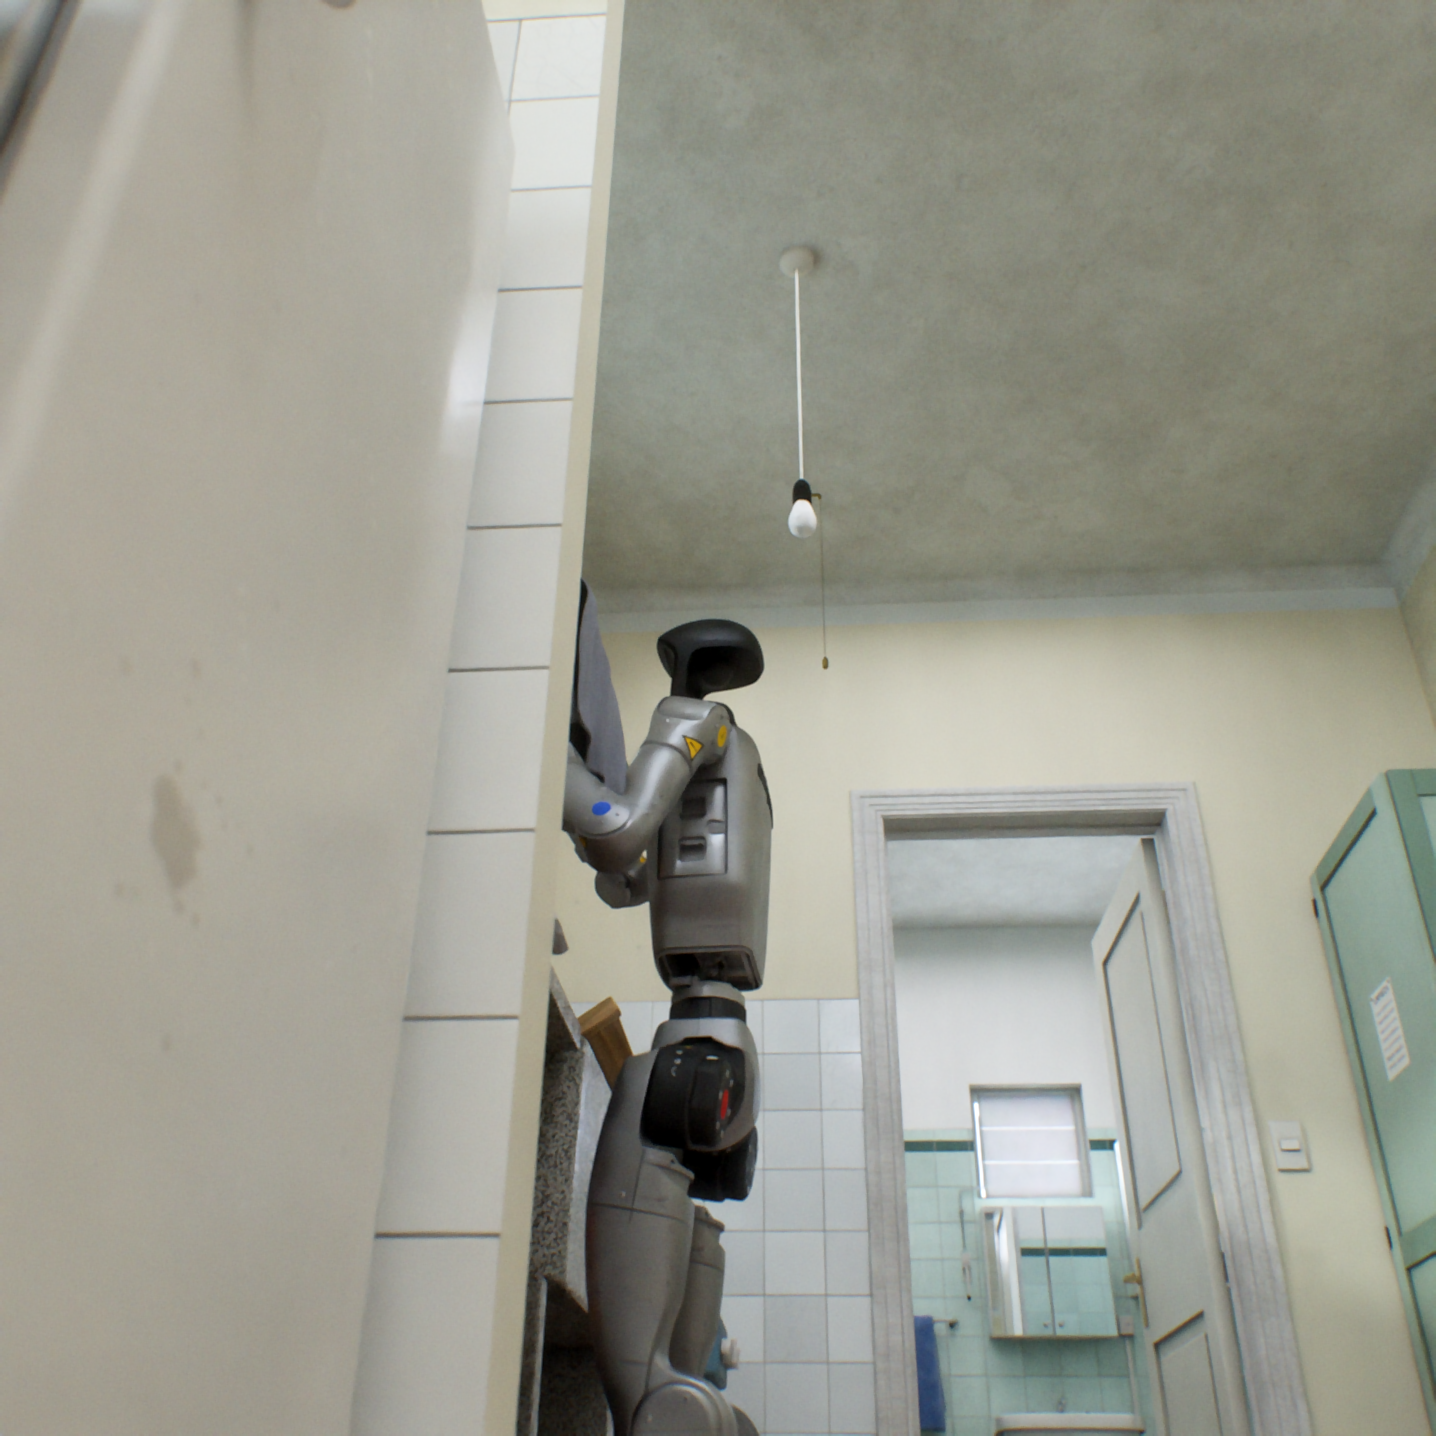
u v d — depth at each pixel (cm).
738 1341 346.0
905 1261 352.7
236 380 70.9
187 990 63.5
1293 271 346.7
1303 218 333.4
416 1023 104.1
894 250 342.8
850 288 352.9
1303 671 431.3
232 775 69.1
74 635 54.7
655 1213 137.7
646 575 453.3
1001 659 441.4
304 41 82.1
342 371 87.1
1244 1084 367.3
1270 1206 351.6
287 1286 74.2
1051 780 418.5
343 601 86.1
